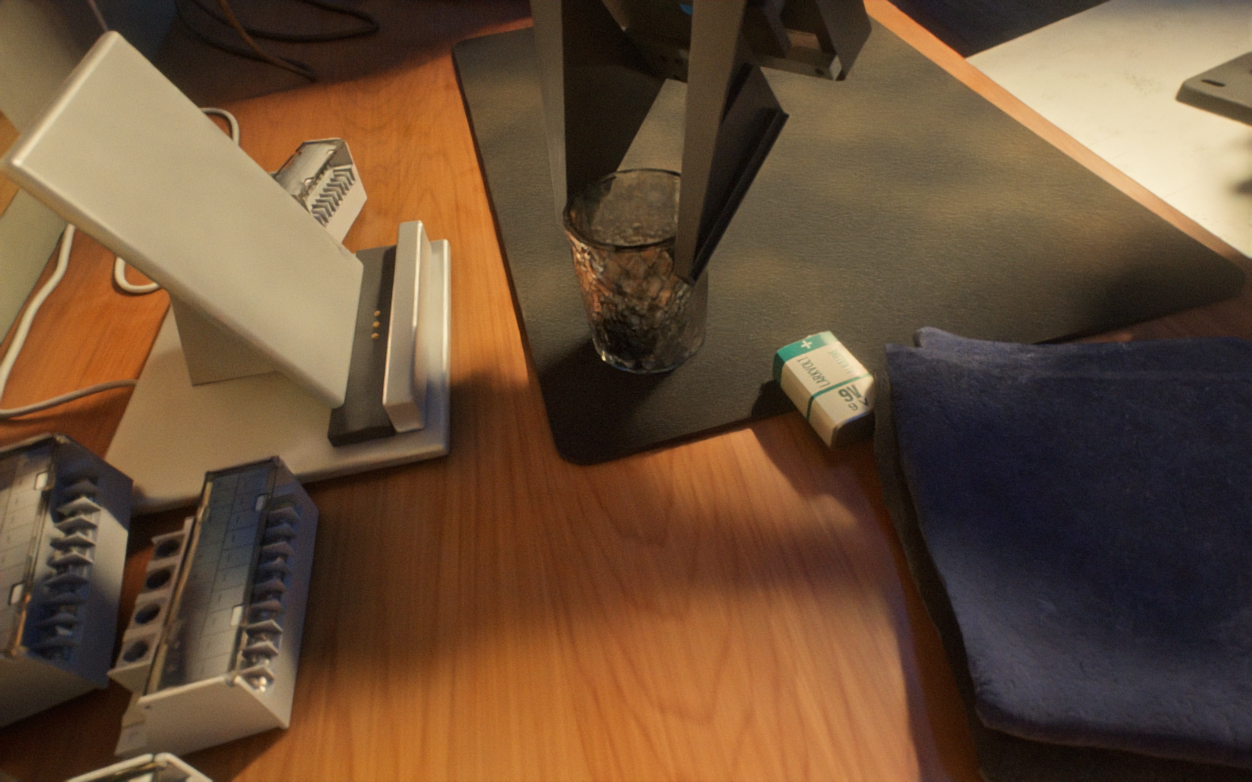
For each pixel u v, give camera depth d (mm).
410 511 289
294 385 329
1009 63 640
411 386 295
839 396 282
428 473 302
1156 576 227
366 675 246
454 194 452
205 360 326
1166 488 247
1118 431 264
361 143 506
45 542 261
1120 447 260
